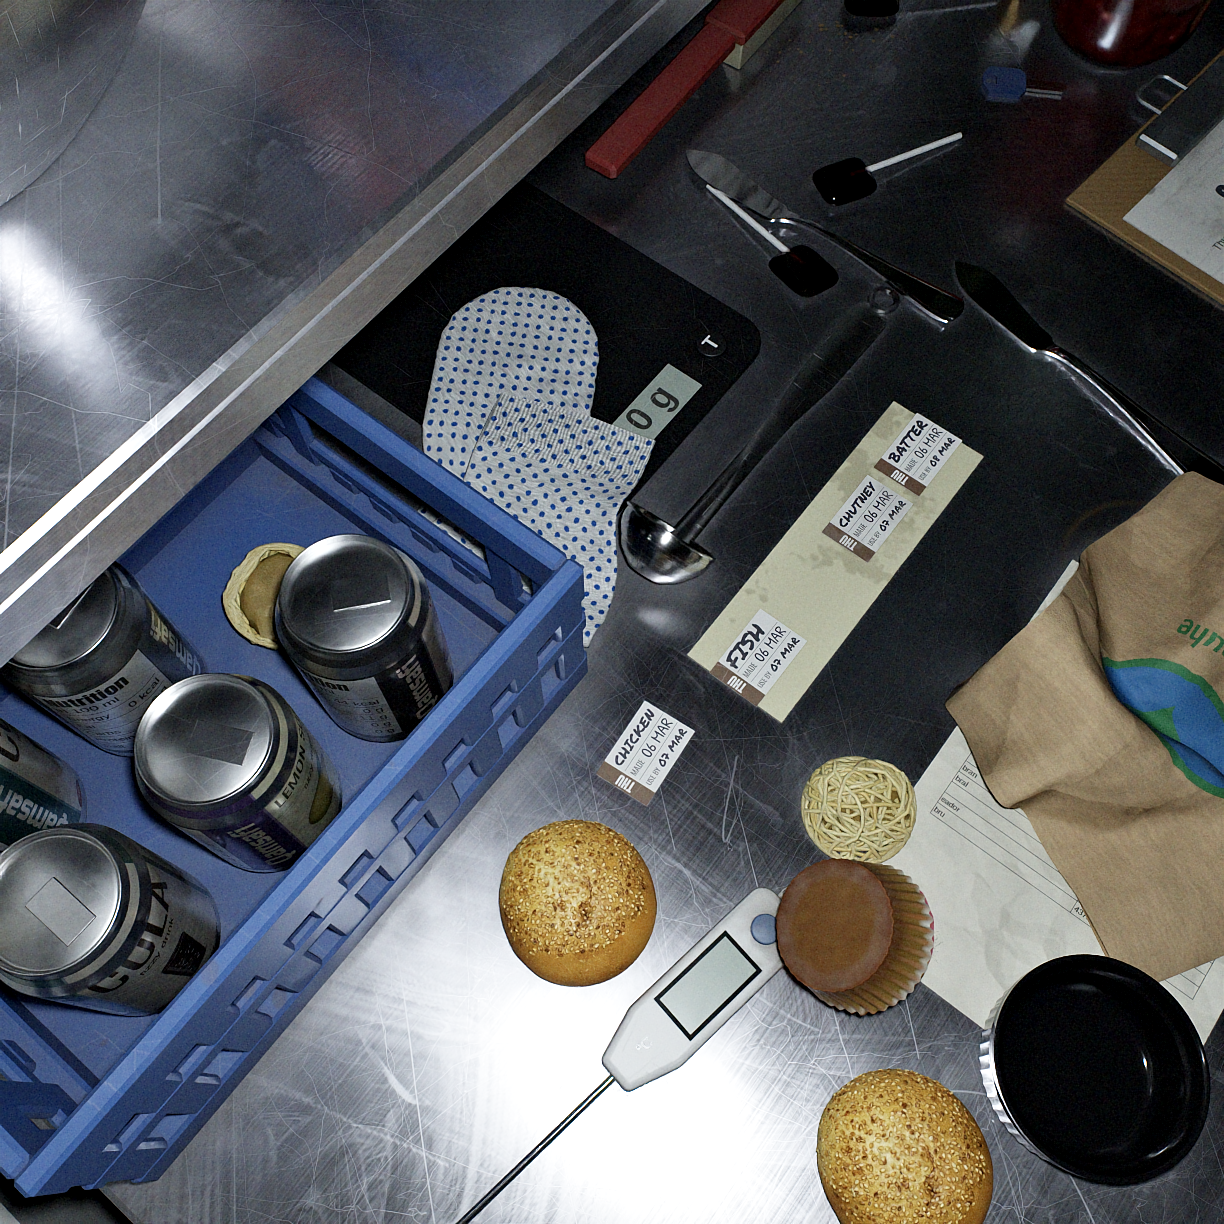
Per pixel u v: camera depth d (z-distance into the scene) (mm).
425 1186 505
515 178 325
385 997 536
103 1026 520
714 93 765
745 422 662
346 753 571
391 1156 510
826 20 792
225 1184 505
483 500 494
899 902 478
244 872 548
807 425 662
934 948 545
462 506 495
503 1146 511
